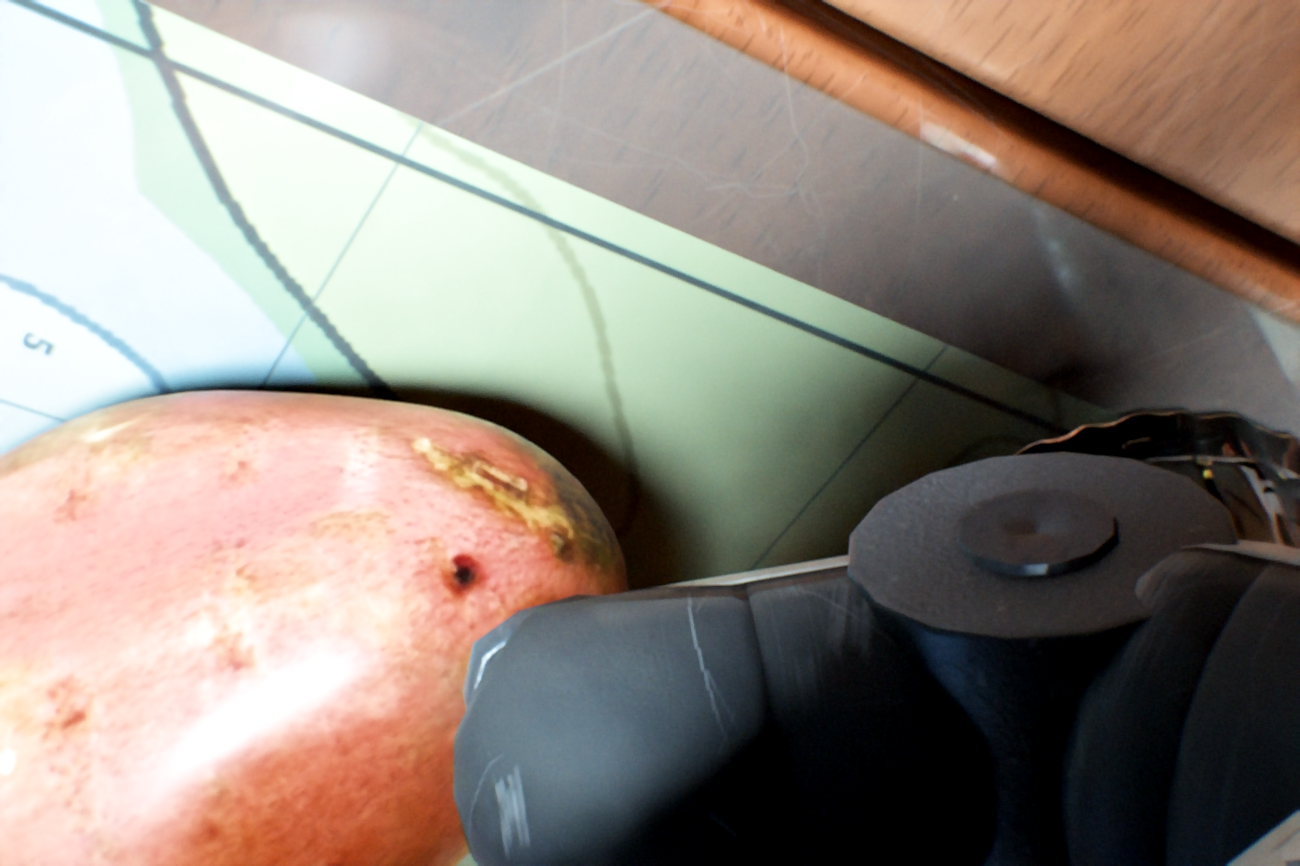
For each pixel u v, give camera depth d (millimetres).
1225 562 101
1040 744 101
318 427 261
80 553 256
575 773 102
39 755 239
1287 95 288
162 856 238
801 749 102
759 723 102
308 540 244
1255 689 94
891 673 102
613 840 102
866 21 273
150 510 257
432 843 251
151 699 238
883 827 102
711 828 102
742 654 104
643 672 103
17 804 239
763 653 104
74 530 260
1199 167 295
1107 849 98
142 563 249
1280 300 315
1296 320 319
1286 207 303
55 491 266
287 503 250
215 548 247
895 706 102
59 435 277
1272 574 99
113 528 257
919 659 102
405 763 242
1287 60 284
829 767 102
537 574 248
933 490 113
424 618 240
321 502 249
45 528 262
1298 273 316
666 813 102
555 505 256
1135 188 301
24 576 256
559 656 105
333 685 237
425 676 240
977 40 276
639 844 102
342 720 238
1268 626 96
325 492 250
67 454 271
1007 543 106
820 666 103
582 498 264
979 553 105
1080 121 288
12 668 245
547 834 103
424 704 240
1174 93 286
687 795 102
